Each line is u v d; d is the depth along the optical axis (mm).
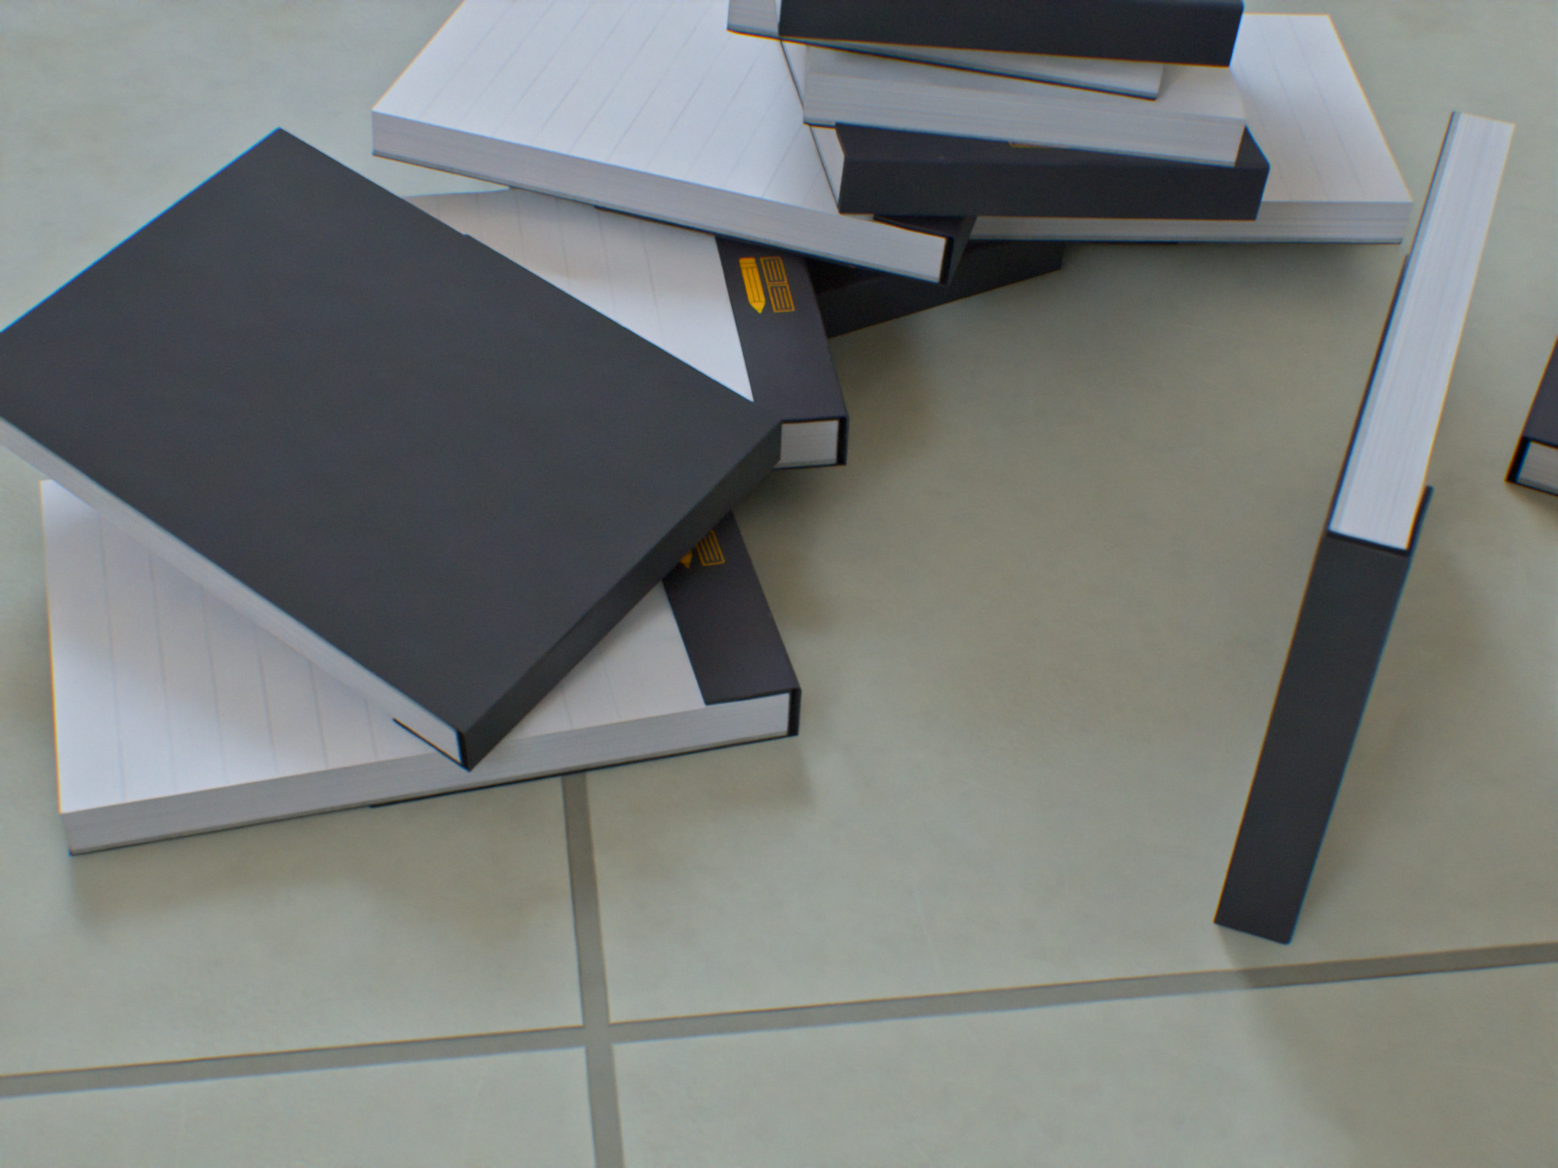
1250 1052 300
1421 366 291
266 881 315
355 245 365
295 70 476
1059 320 420
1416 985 309
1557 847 329
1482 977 310
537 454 340
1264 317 423
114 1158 281
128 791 313
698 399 348
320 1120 286
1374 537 265
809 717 342
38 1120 285
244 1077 291
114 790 313
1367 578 266
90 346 350
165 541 333
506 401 346
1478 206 320
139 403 344
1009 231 416
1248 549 374
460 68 409
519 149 392
